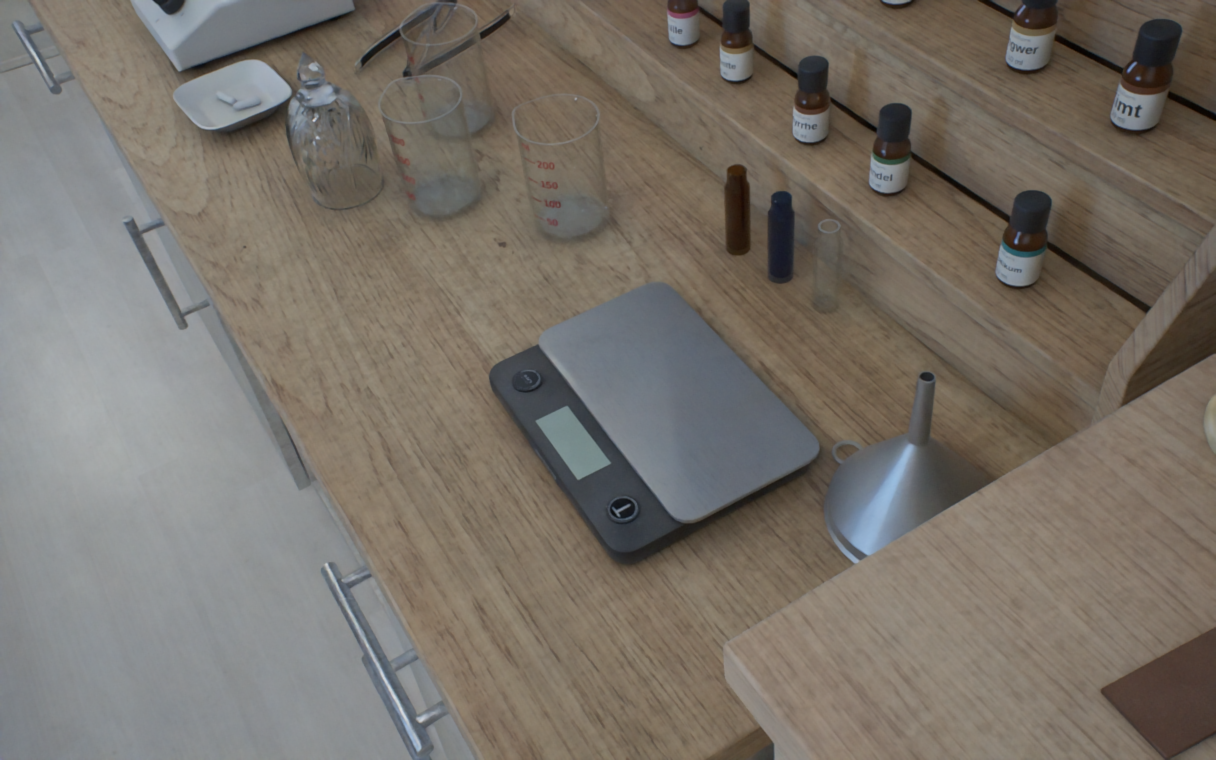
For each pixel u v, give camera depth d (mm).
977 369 776
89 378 2026
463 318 881
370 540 747
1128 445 566
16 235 2318
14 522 1823
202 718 1561
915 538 541
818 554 707
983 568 527
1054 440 741
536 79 1097
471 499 761
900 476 674
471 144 947
